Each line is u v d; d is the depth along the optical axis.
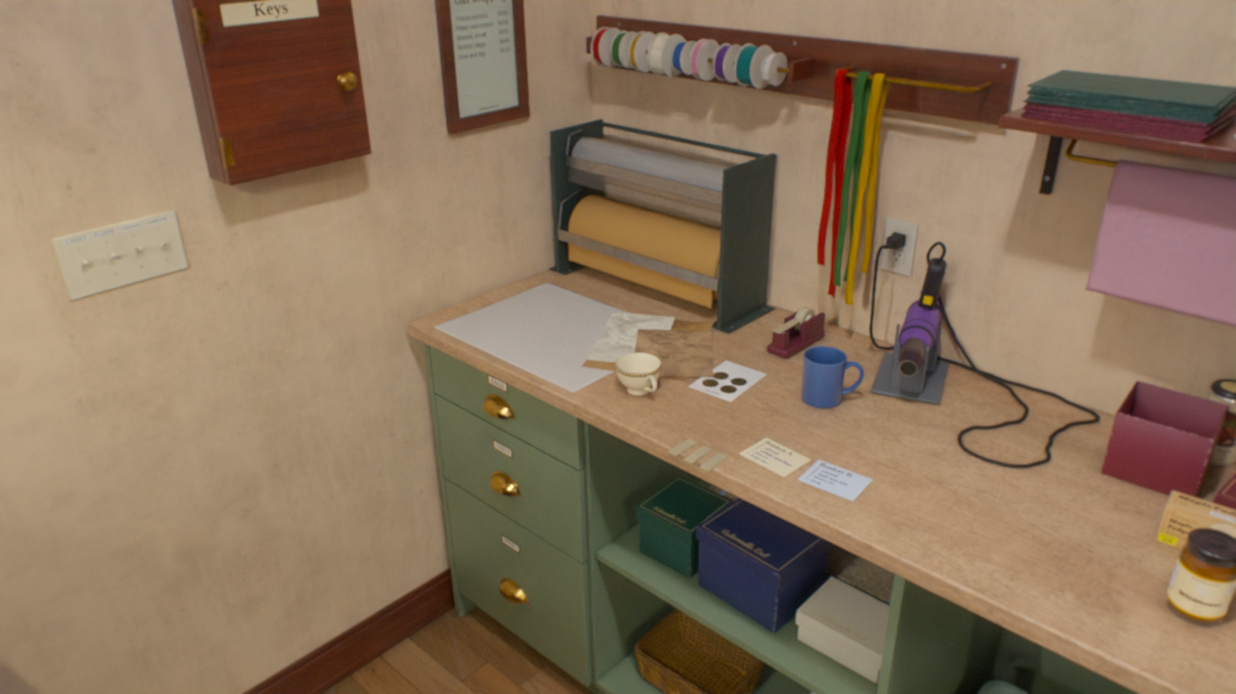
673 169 2.084
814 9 1.871
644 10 2.172
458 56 2.034
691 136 2.201
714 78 2.074
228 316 1.828
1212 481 1.524
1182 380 1.622
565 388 1.837
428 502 2.385
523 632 2.306
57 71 1.487
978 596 1.288
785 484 1.531
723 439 1.659
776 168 2.064
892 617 1.475
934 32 1.718
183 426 1.826
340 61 1.751
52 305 1.585
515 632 2.335
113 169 1.592
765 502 1.516
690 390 1.823
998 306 1.811
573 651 2.167
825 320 2.110
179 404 1.807
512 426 2.024
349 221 1.966
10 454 1.606
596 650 2.140
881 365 1.892
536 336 2.053
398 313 2.134
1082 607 1.262
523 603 2.256
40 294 1.566
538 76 2.233
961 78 1.692
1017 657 2.037
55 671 1.782
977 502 1.480
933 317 1.819
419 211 2.092
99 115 1.551
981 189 1.756
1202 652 1.185
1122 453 1.512
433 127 2.052
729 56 1.937
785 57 1.896
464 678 2.334
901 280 1.940
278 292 1.892
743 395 1.803
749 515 1.882
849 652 1.689
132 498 1.793
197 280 1.759
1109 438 1.519
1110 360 1.696
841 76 1.768
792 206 2.068
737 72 1.913
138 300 1.689
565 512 1.993
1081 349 1.726
